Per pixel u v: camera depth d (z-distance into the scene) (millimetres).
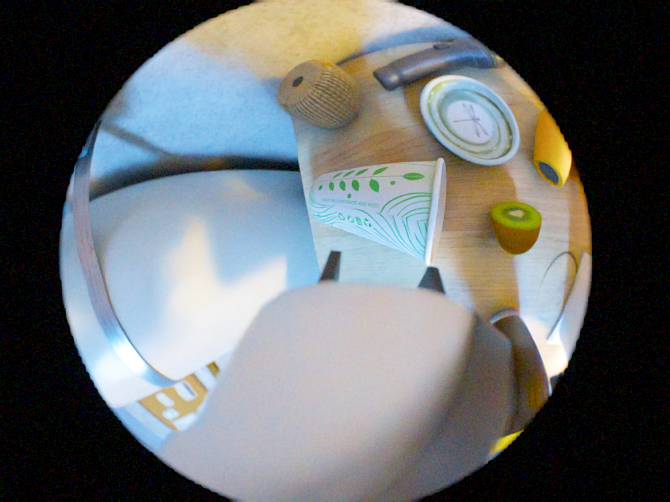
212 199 223
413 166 86
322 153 182
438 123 91
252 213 270
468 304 131
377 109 125
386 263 180
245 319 264
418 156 124
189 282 174
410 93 97
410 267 164
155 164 194
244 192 275
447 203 123
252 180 309
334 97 100
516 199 74
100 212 67
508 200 81
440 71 57
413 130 116
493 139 65
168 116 101
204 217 204
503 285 101
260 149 367
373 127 137
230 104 155
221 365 599
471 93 53
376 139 141
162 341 131
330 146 173
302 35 55
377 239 120
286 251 317
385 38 54
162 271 144
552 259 50
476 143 79
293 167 602
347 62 108
